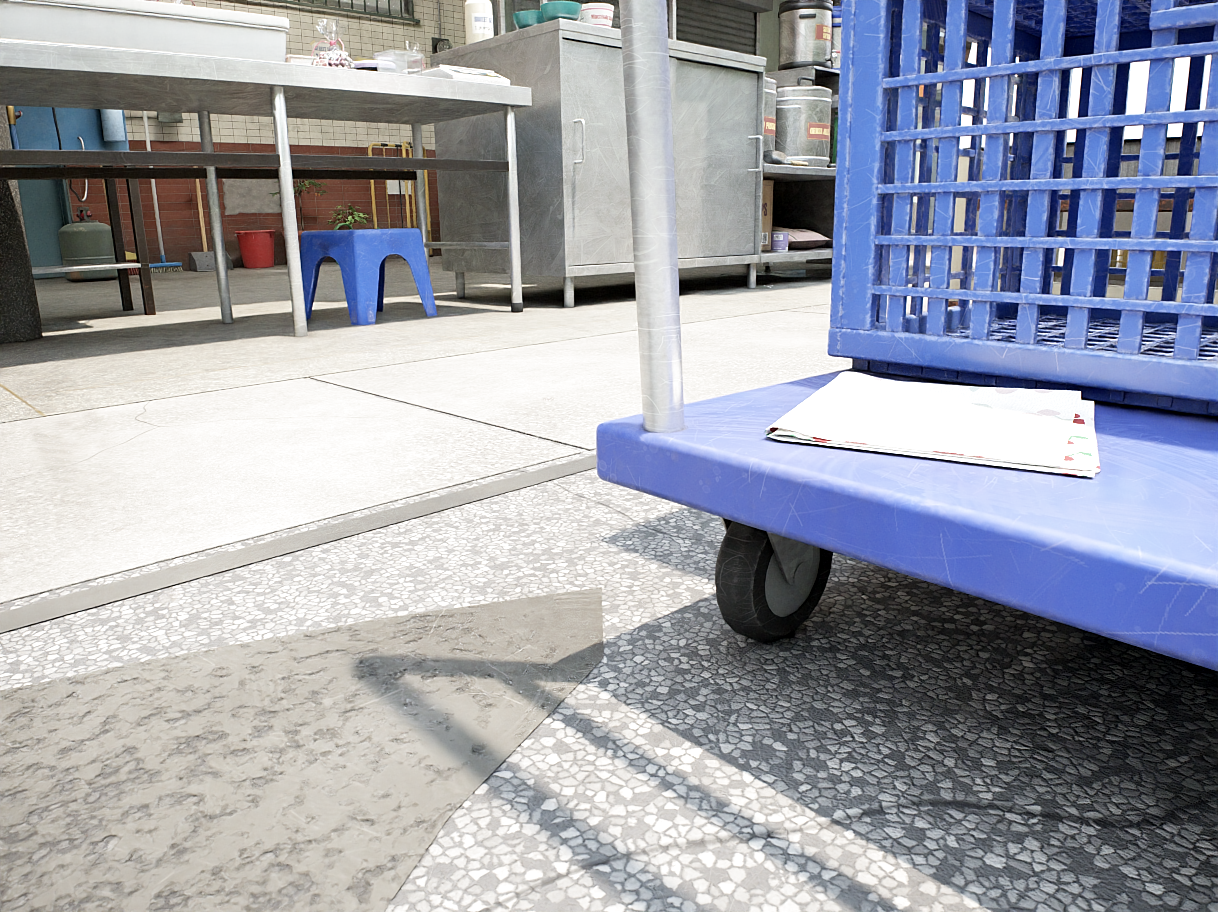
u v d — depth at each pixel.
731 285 3.545
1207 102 0.435
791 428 0.429
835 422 0.448
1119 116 0.464
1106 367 0.493
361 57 6.729
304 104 2.319
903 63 0.550
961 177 1.812
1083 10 0.669
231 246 6.313
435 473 0.948
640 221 0.424
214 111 2.383
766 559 0.518
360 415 1.246
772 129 3.473
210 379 1.575
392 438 1.107
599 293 3.261
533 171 2.687
